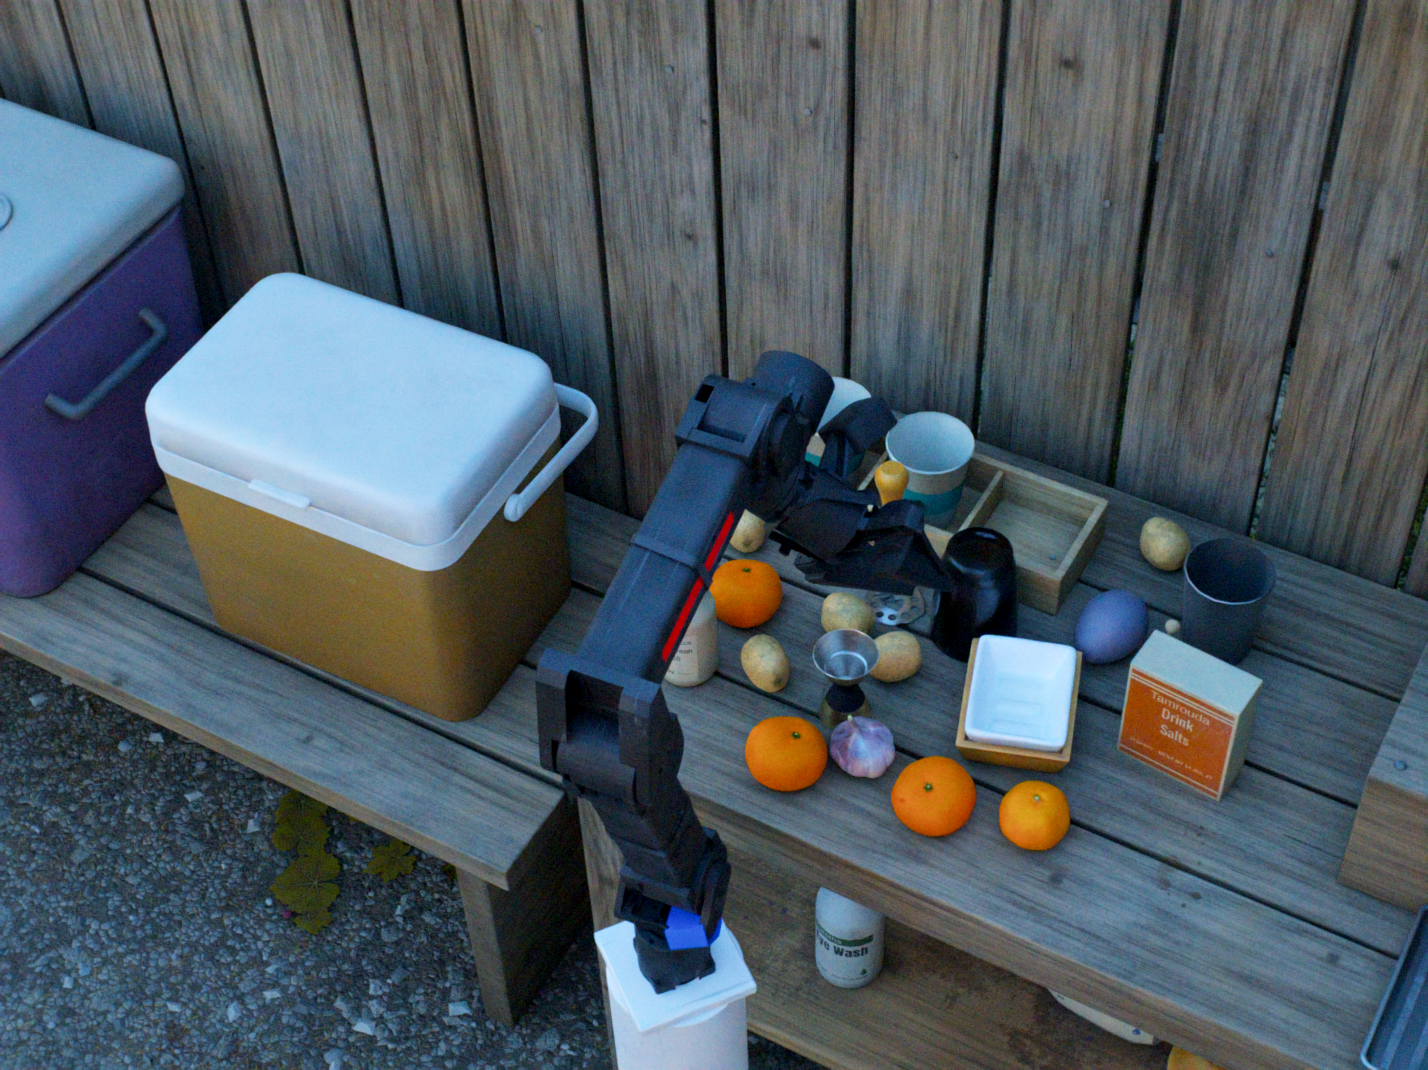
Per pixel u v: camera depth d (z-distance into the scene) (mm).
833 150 2048
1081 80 1850
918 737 1936
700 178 2161
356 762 2342
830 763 1920
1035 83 1877
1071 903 1813
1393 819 1728
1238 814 1868
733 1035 1854
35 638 2478
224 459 2221
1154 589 2045
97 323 2407
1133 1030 2181
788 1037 2232
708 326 2301
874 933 2202
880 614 2037
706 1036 1820
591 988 2601
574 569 2522
